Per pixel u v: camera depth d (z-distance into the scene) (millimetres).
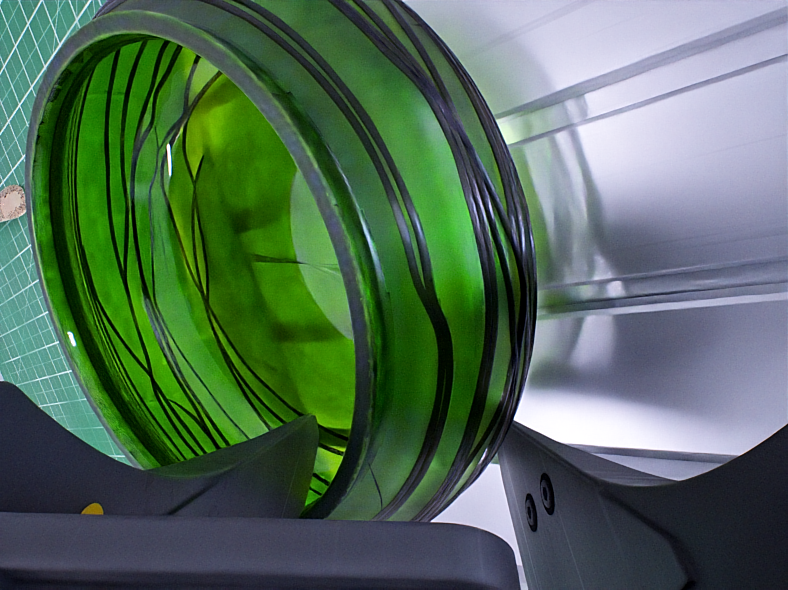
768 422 124
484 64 139
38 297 376
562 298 157
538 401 159
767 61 106
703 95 113
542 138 135
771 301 116
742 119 110
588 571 79
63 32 254
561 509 91
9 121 319
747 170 112
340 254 95
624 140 124
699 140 115
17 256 377
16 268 386
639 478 78
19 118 310
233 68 98
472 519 189
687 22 111
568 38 125
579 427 153
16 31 281
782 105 105
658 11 113
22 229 357
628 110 122
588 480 80
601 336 141
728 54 117
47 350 397
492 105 141
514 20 131
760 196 112
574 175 133
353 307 97
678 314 128
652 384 137
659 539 58
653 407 139
